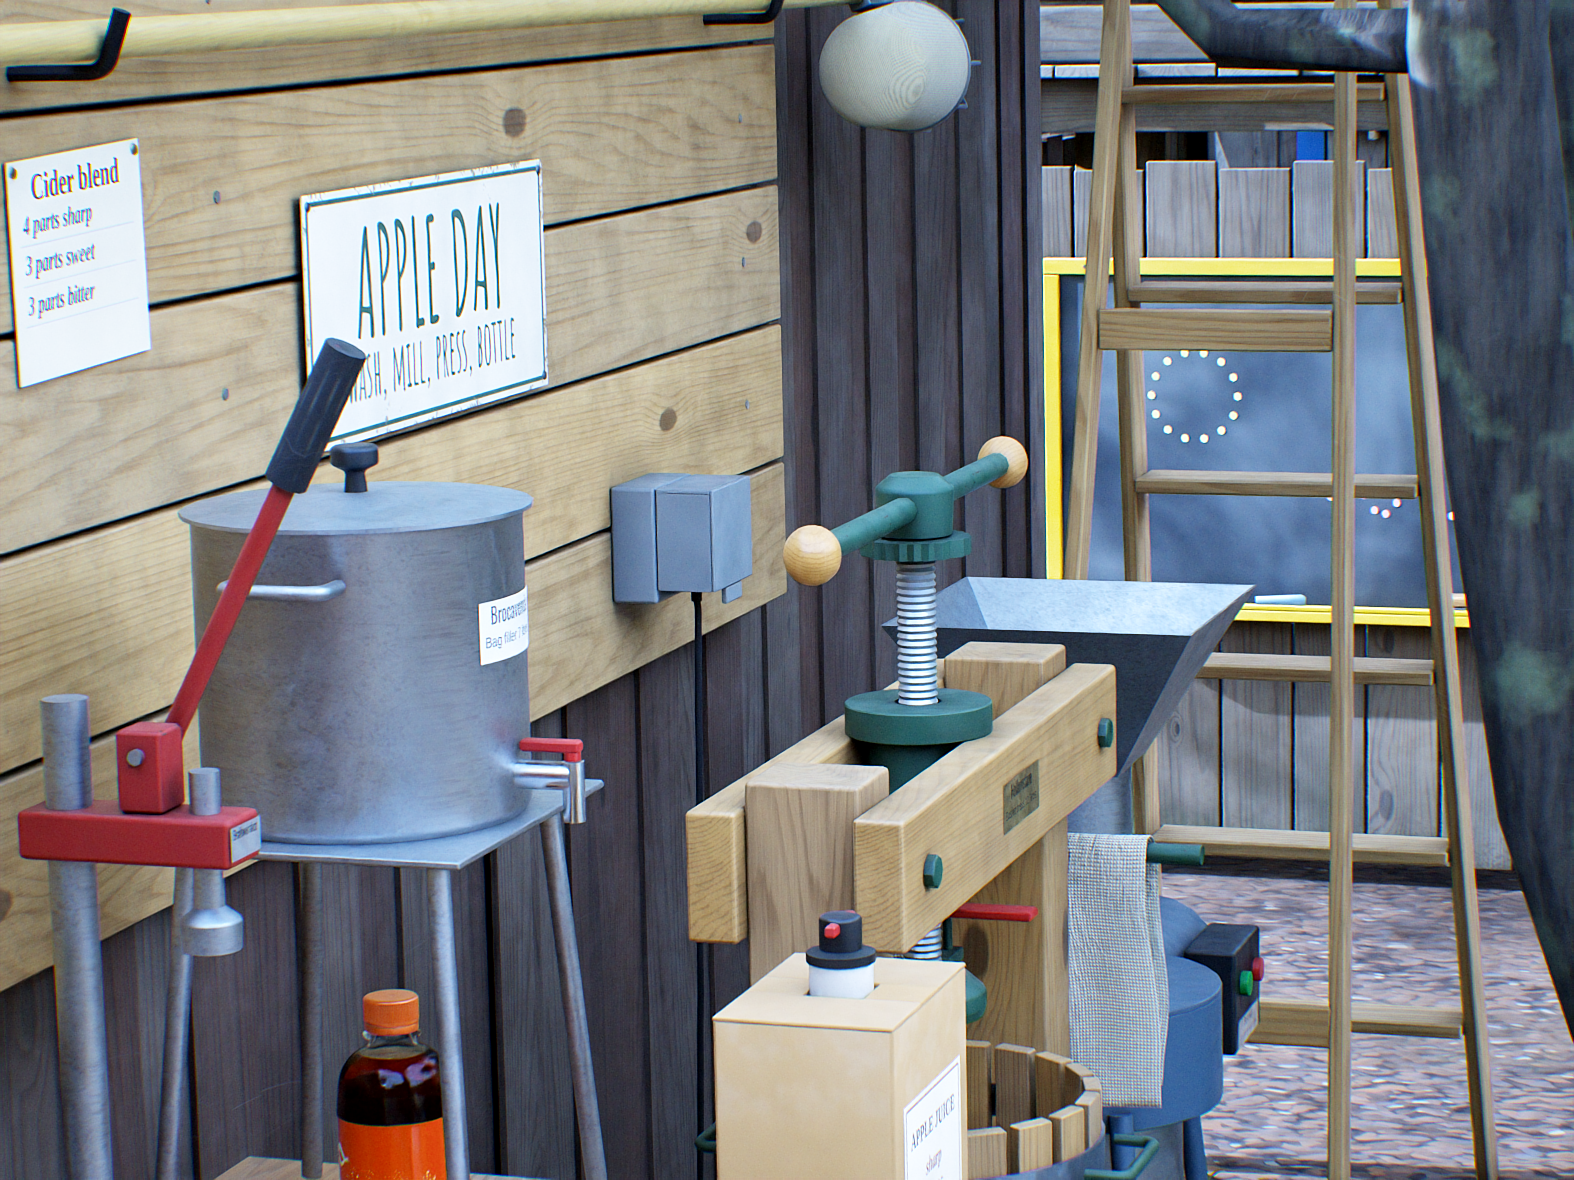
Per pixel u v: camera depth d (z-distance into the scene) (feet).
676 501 12.361
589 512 12.269
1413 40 14.098
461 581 8.566
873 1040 8.328
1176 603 13.526
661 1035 13.515
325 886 10.924
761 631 14.459
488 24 10.818
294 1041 10.810
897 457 15.943
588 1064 9.240
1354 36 14.502
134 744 7.820
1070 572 16.144
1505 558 14.298
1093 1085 10.906
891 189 15.762
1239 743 24.509
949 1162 8.748
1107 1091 11.889
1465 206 14.082
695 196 13.512
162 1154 8.760
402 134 10.854
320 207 10.311
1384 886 24.383
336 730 8.521
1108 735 11.528
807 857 9.847
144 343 9.447
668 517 12.377
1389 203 23.711
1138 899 11.767
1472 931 17.969
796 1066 8.391
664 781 13.472
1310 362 23.966
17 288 8.867
